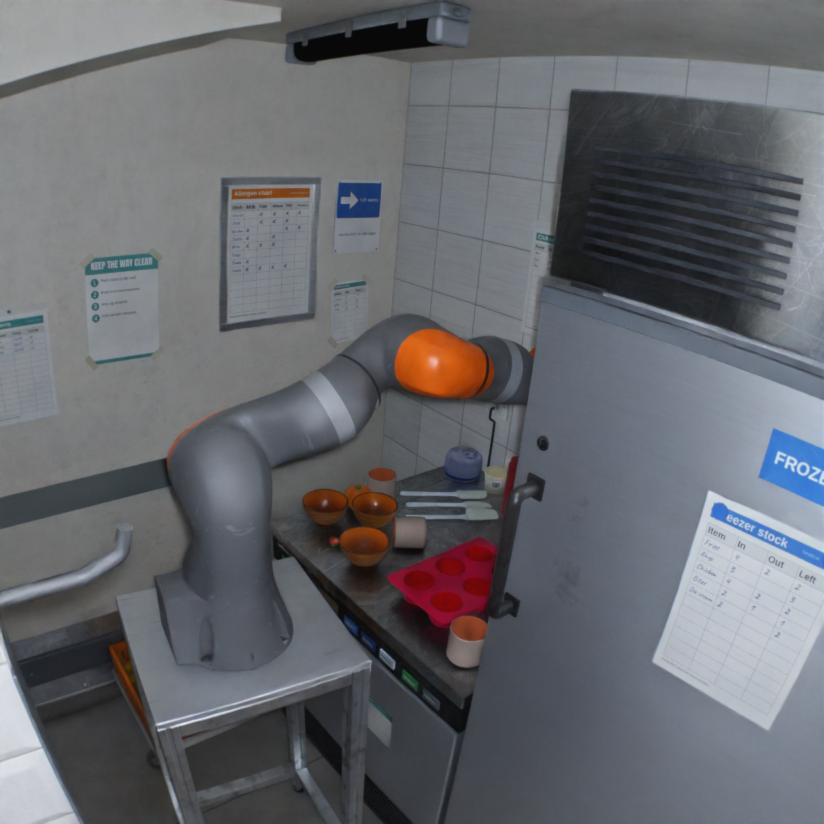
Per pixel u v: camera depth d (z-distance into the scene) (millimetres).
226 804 1699
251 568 1068
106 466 1755
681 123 639
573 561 881
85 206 1466
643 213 707
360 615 1379
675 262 687
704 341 668
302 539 1595
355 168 1955
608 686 863
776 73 1091
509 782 1087
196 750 1879
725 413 664
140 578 1953
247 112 1656
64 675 1835
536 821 1045
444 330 1154
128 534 387
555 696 954
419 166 2004
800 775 626
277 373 2045
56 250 1456
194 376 1854
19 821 408
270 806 1717
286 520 1668
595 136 732
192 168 1619
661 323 707
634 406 759
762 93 1129
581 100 733
